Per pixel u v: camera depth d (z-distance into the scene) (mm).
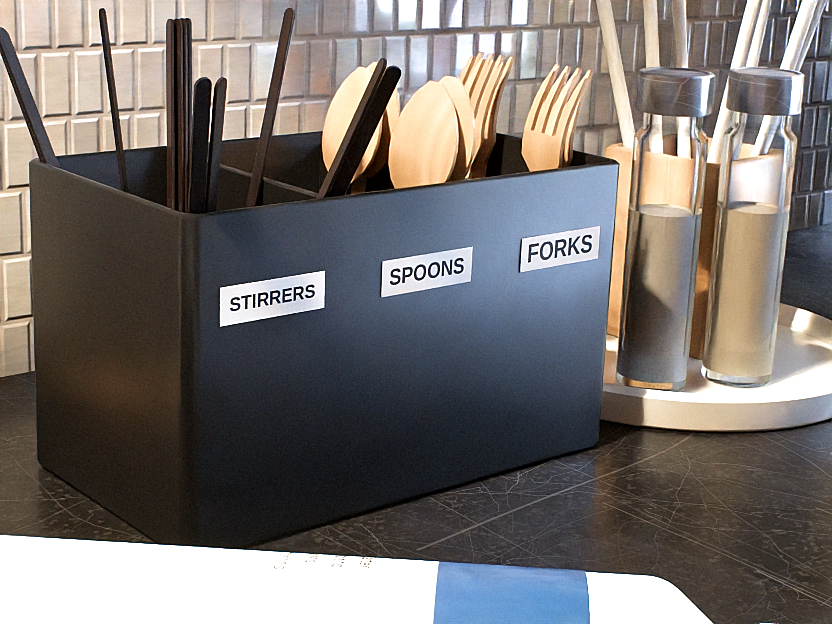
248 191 625
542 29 932
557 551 589
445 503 629
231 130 809
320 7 826
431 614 364
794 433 724
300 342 573
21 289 753
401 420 615
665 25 1001
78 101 749
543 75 942
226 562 381
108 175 638
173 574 374
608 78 979
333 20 833
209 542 568
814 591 565
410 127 630
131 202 556
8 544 386
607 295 676
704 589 563
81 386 607
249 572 376
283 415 576
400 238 592
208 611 364
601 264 668
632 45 985
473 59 714
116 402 587
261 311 558
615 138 996
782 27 1077
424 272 604
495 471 657
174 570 376
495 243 625
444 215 604
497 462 656
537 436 668
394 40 863
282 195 607
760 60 1070
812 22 796
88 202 580
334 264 575
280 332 566
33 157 741
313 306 573
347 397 594
